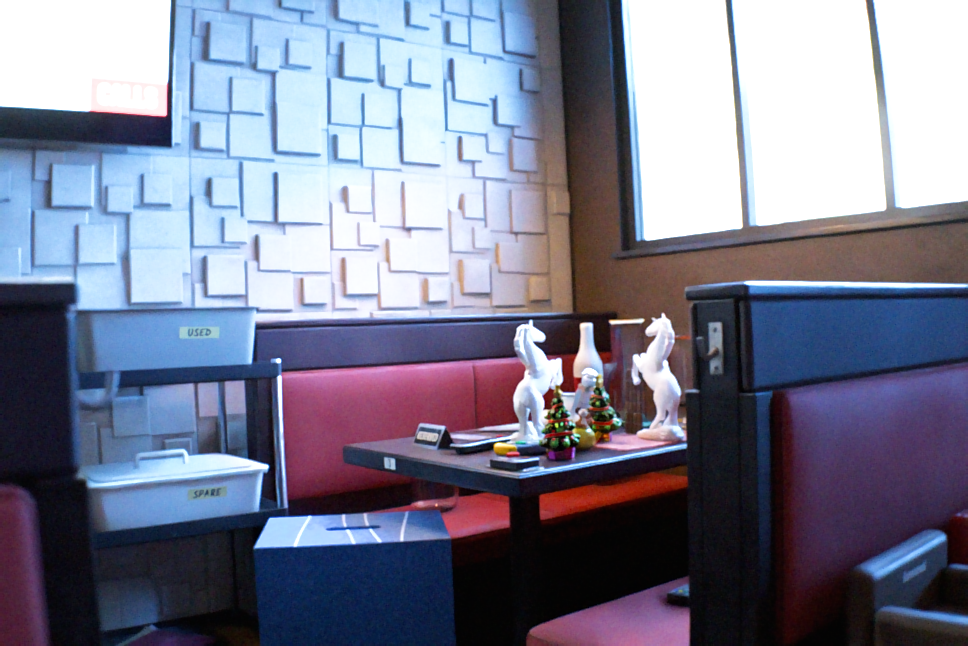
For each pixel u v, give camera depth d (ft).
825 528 4.157
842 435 4.270
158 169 8.753
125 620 8.304
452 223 10.965
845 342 4.536
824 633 4.500
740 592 4.040
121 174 8.487
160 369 7.030
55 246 8.062
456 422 9.746
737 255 9.982
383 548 5.779
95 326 6.878
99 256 8.304
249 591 9.152
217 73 9.133
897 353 4.910
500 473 5.686
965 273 7.818
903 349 4.960
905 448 4.699
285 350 8.663
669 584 6.093
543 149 11.968
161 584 8.564
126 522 6.984
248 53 9.391
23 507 2.003
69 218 8.152
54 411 2.133
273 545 5.728
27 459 2.083
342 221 10.026
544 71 12.040
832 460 4.204
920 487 4.825
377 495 9.317
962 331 5.528
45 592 2.065
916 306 5.090
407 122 10.559
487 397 10.018
